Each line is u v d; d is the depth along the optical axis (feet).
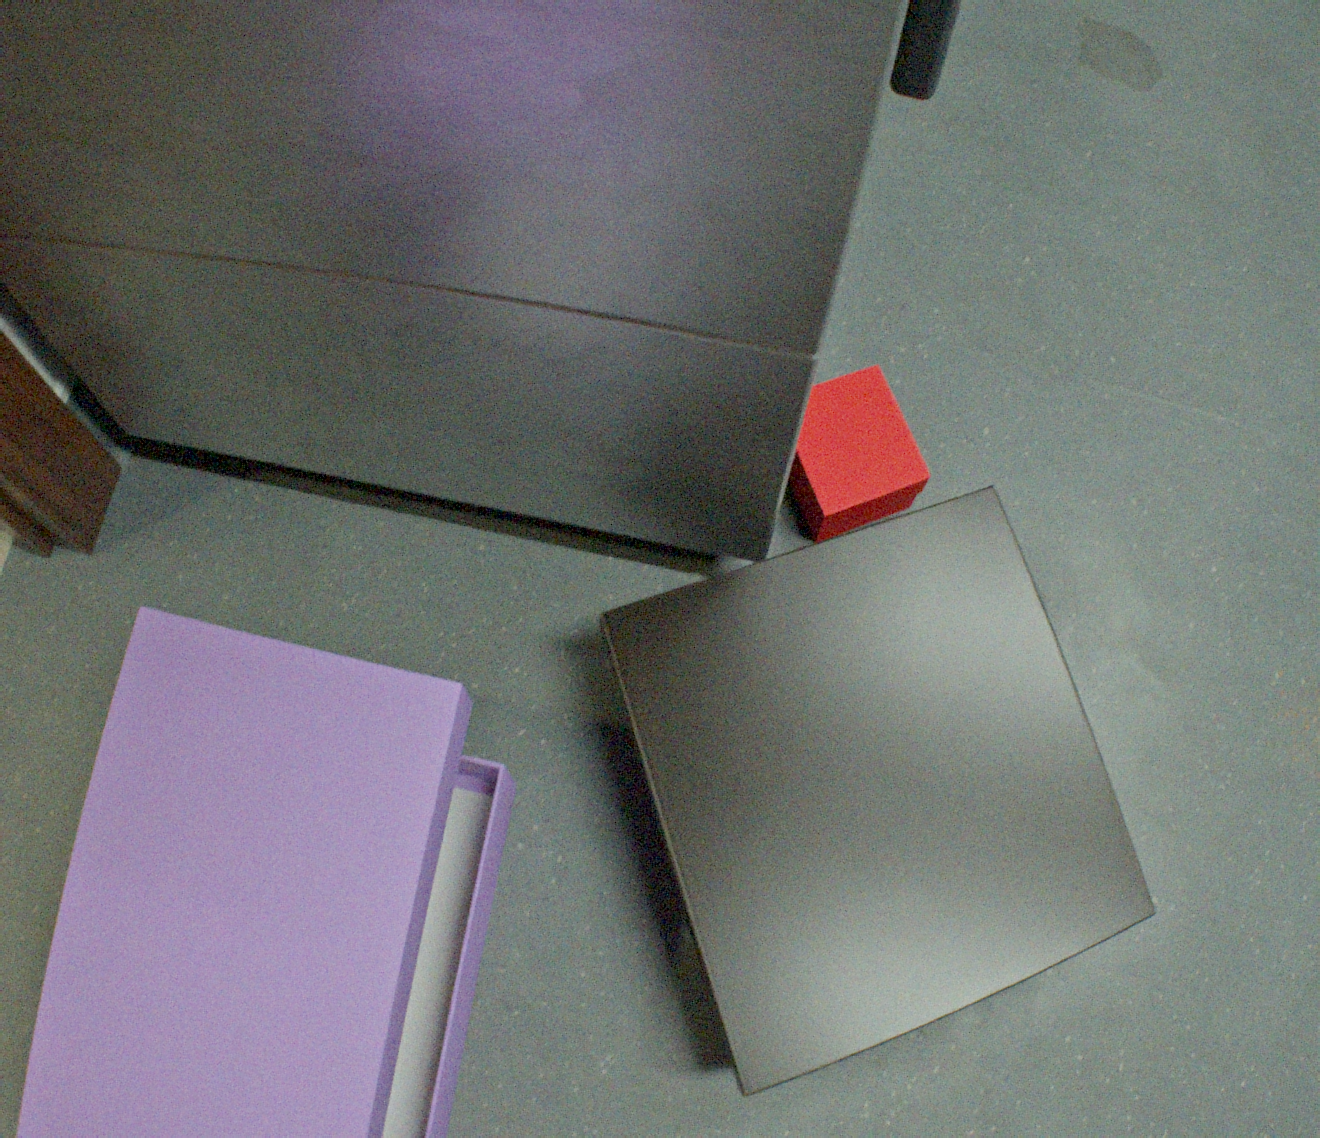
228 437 2.478
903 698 2.230
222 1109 1.447
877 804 2.150
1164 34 3.487
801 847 2.120
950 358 2.927
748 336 1.653
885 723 2.211
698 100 1.210
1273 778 2.497
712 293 1.569
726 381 1.790
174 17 1.196
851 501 2.554
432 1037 2.283
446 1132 2.201
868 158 1.239
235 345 2.029
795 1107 2.241
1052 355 2.939
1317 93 3.433
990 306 2.994
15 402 2.224
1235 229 3.143
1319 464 2.832
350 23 1.181
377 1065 1.483
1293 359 2.964
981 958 2.035
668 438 2.022
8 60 1.294
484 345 1.848
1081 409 2.877
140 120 1.406
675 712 2.218
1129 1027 2.285
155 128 1.420
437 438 2.239
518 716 2.564
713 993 2.017
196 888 1.571
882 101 1.147
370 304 1.793
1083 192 3.167
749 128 1.235
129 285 1.876
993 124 3.260
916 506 2.764
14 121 1.433
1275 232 3.149
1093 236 3.102
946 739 2.198
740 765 2.180
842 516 2.588
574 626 2.645
